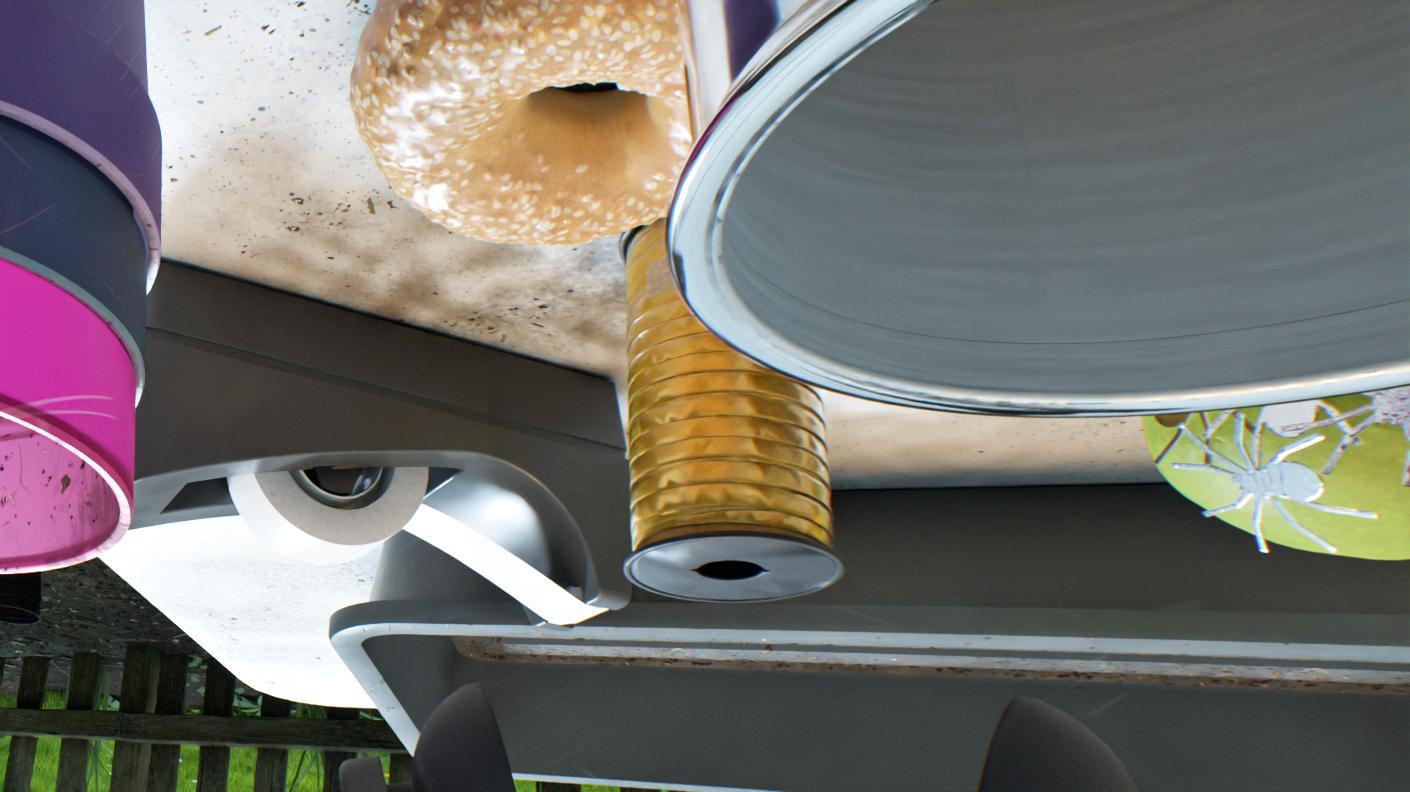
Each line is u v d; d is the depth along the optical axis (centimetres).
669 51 23.7
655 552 29.3
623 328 37.1
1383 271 13.0
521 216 28.5
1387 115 13.5
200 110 31.3
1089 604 39.6
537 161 27.6
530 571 38.6
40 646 362.8
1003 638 39.1
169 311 36.4
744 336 13.5
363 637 48.0
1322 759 52.9
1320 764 52.9
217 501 39.7
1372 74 13.7
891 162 15.2
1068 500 41.3
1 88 20.1
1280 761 53.4
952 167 15.2
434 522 39.1
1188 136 14.5
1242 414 23.3
